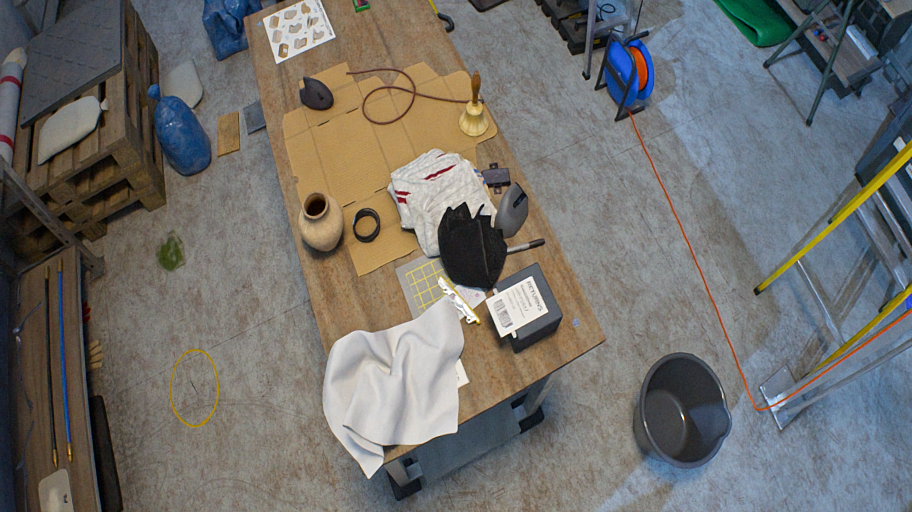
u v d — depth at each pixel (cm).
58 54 198.7
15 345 164.5
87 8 211.5
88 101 181.6
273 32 148.0
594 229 212.1
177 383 183.5
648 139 232.5
